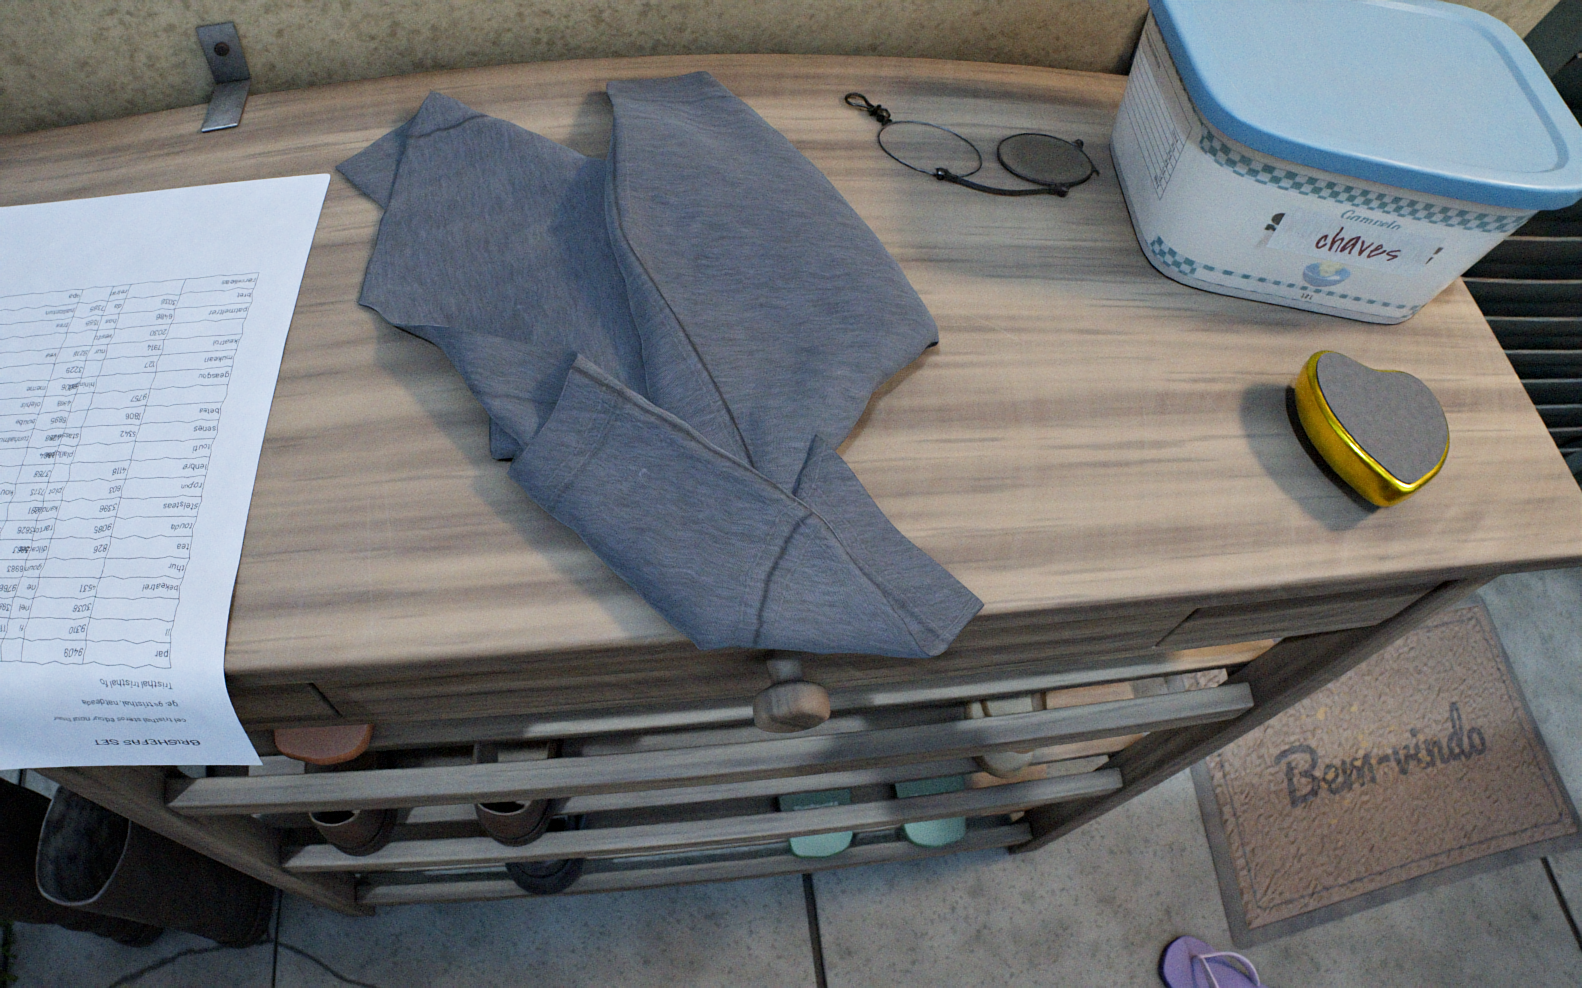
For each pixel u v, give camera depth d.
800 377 0.358
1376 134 0.336
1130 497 0.370
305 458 0.354
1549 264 0.786
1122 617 0.417
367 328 0.381
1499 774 1.169
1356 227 0.365
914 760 0.615
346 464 0.354
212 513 0.341
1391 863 1.109
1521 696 1.227
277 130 0.431
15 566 0.326
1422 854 1.116
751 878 1.018
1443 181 0.330
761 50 0.484
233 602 0.328
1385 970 1.058
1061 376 0.393
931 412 0.380
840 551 0.326
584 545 0.346
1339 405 0.364
